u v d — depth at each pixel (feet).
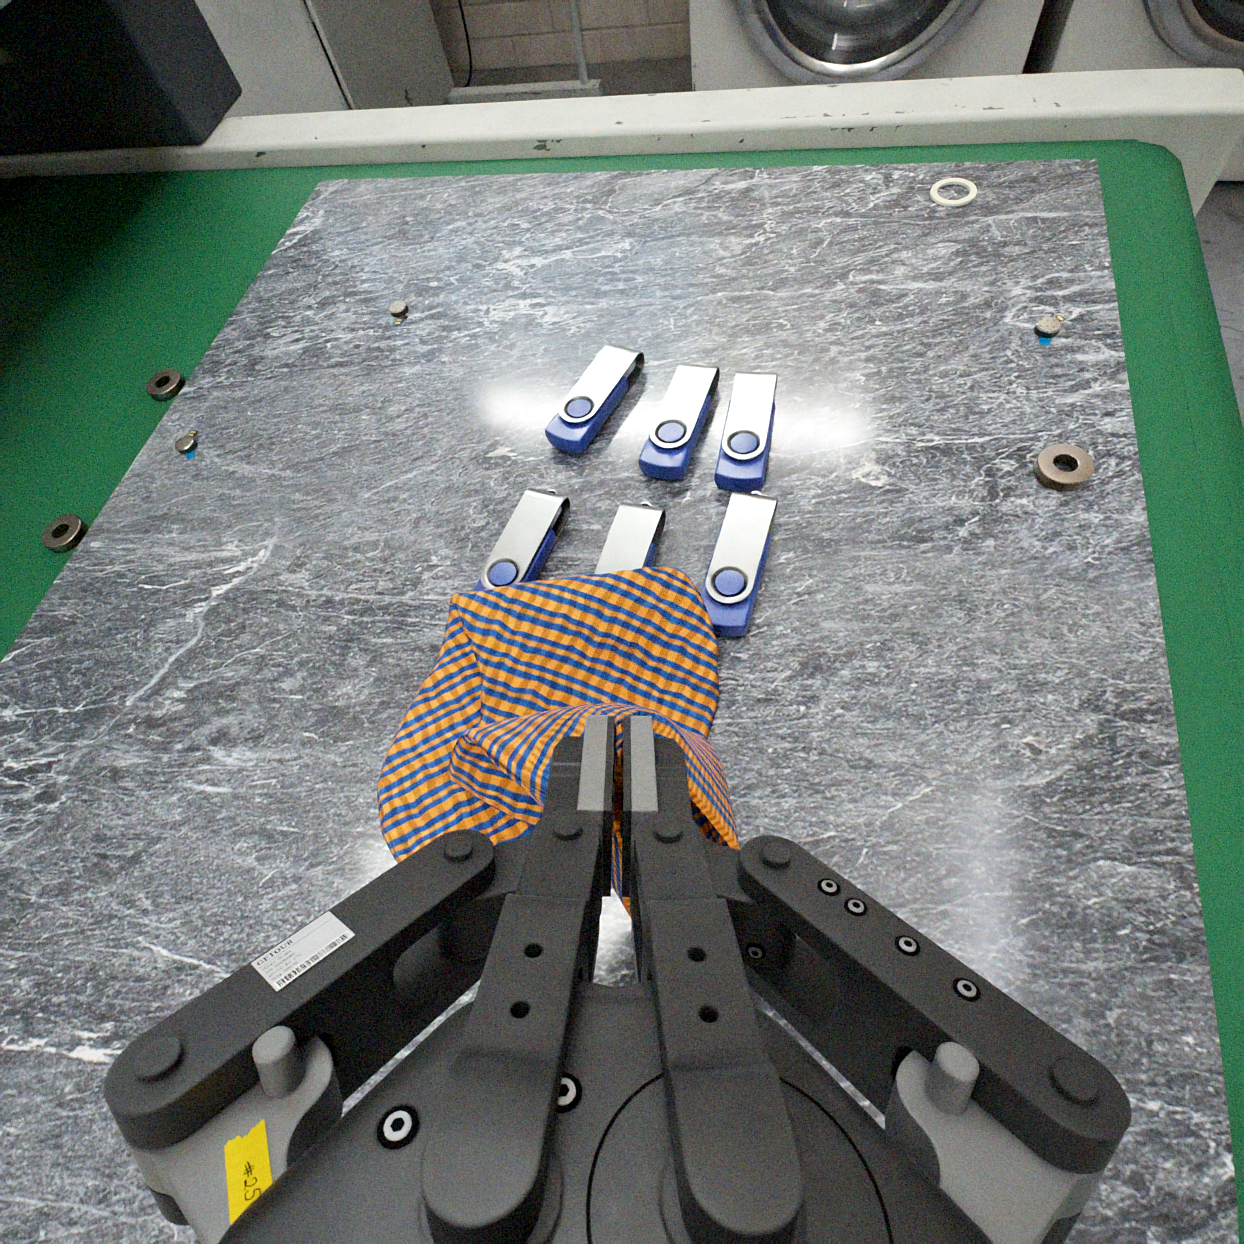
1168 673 0.745
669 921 0.327
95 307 1.411
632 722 0.522
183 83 1.515
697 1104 0.243
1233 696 0.732
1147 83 1.173
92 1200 0.667
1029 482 0.881
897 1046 0.320
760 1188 0.220
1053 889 0.667
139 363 1.299
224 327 1.297
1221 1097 0.578
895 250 1.119
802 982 0.389
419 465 1.054
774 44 4.080
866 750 0.756
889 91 1.275
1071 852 0.680
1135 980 0.624
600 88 5.861
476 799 0.783
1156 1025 0.607
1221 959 0.629
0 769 0.914
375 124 1.509
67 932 0.796
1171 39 3.734
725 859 0.411
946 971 0.322
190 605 0.995
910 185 1.189
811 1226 0.234
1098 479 0.868
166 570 1.034
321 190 1.475
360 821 0.805
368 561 0.983
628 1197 0.241
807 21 4.189
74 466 1.189
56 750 0.914
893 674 0.791
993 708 0.756
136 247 1.497
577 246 1.249
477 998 0.289
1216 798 0.690
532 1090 0.247
